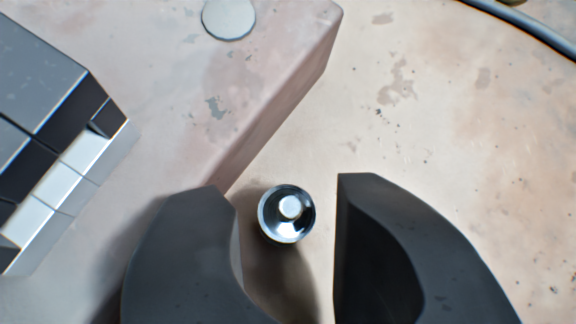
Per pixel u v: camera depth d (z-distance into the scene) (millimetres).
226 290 97
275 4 191
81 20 183
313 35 189
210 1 186
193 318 91
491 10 264
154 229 123
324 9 192
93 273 160
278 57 185
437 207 237
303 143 240
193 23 186
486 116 252
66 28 181
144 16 185
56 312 156
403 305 112
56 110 116
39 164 123
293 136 241
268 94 182
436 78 255
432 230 115
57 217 150
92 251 162
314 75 227
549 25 269
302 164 237
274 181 234
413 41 260
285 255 225
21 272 150
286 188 194
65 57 119
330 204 233
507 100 255
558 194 244
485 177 243
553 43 262
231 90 180
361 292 138
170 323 90
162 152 172
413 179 240
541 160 248
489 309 92
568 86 260
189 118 176
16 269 146
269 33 188
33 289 157
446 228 116
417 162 242
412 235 113
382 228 119
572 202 243
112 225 164
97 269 160
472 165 244
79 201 158
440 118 249
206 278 101
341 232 151
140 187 168
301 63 187
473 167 244
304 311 219
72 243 162
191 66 182
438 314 91
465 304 93
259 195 231
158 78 179
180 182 170
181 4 188
